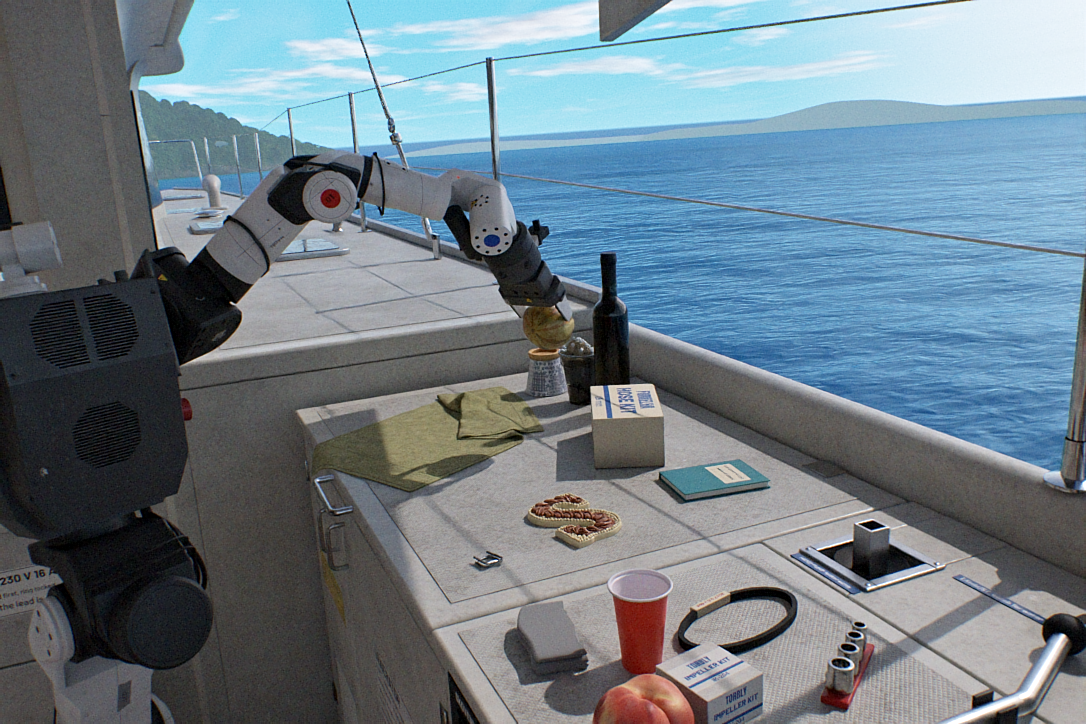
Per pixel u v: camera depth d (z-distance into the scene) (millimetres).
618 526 1325
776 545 1262
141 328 1161
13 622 1583
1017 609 1070
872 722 887
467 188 1470
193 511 2012
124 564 1171
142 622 1112
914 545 1241
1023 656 982
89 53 1749
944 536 1263
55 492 1109
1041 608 1073
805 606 1101
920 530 1284
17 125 1763
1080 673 949
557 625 1041
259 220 1334
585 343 1905
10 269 1238
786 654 1006
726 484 1441
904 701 916
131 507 1180
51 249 1245
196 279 1378
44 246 1241
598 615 1105
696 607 1086
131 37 3878
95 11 1738
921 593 1119
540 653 988
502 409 1923
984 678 948
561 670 993
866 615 1077
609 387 1724
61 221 1790
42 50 1718
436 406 1969
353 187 1329
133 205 1835
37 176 1758
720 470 1498
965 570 1168
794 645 1022
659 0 1902
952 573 1163
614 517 1350
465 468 1604
